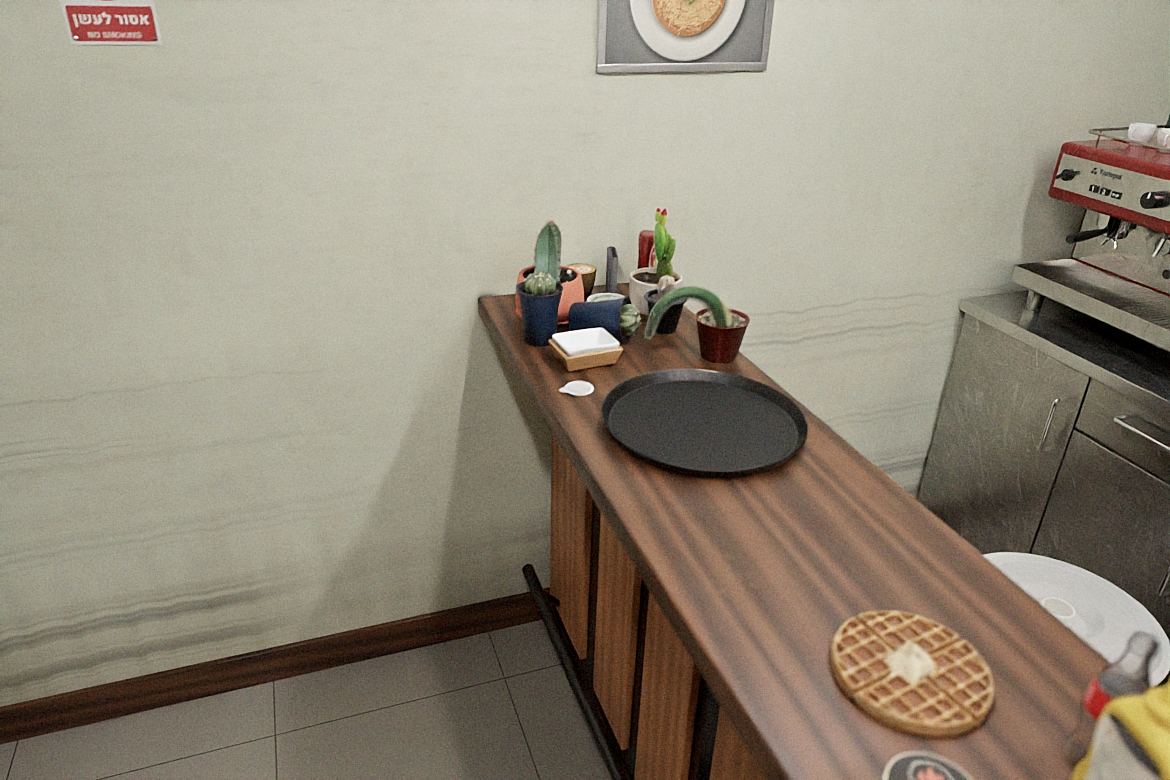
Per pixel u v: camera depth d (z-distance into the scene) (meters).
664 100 1.946
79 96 1.561
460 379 2.091
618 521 1.239
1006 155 2.358
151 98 1.601
